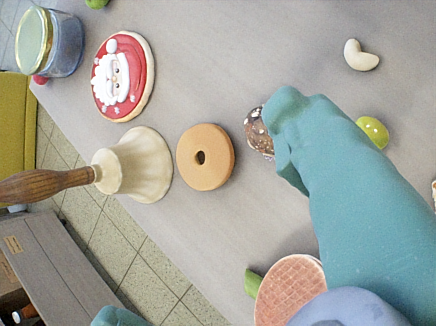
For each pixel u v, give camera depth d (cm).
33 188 21.6
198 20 28.1
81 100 37.9
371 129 20.0
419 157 20.5
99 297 143.0
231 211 28.8
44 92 42.3
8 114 163.8
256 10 25.2
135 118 33.4
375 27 20.9
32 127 179.2
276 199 26.4
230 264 29.5
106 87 32.6
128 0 32.2
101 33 34.9
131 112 32.5
